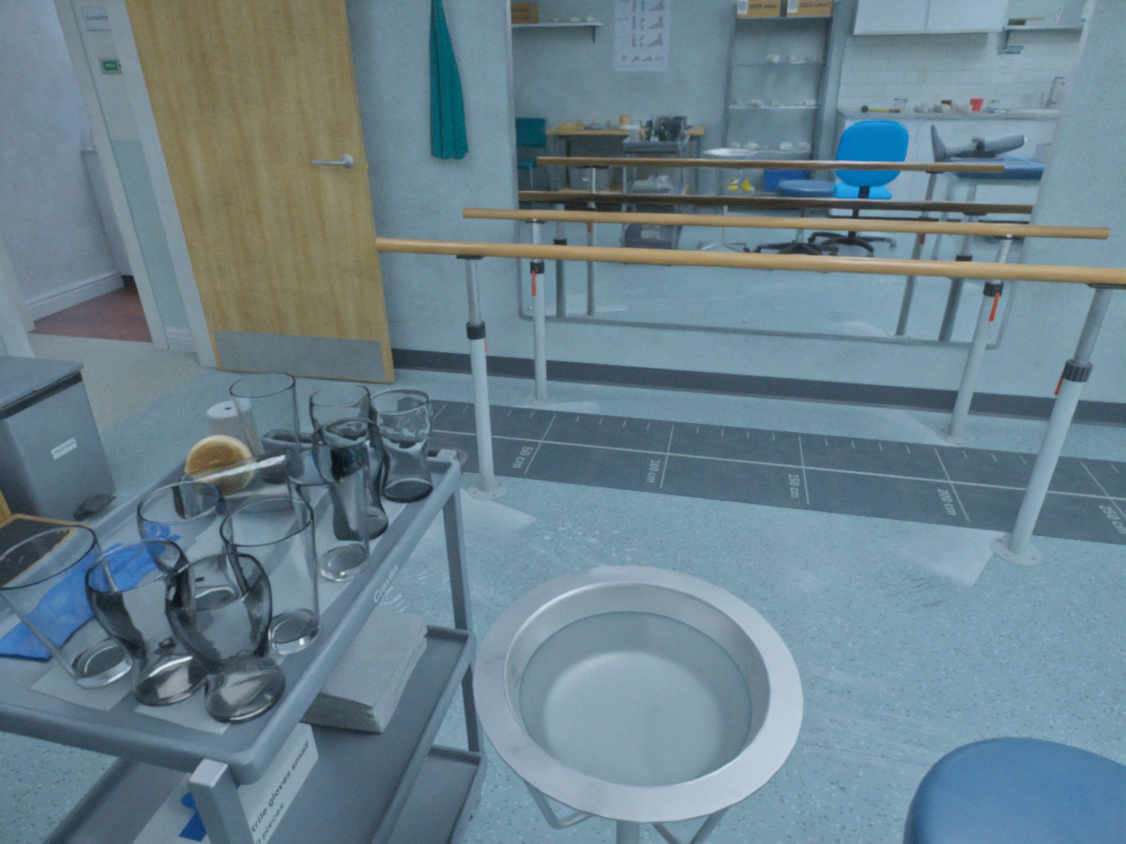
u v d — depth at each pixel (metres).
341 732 1.073
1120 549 2.196
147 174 3.394
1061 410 1.958
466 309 3.333
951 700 1.698
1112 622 1.919
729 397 3.197
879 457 2.702
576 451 2.777
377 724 1.065
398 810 0.954
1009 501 2.428
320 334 3.328
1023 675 1.762
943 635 1.886
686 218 2.694
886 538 2.262
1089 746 1.581
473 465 2.694
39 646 0.761
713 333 3.116
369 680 1.065
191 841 0.857
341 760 1.030
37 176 4.247
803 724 1.644
